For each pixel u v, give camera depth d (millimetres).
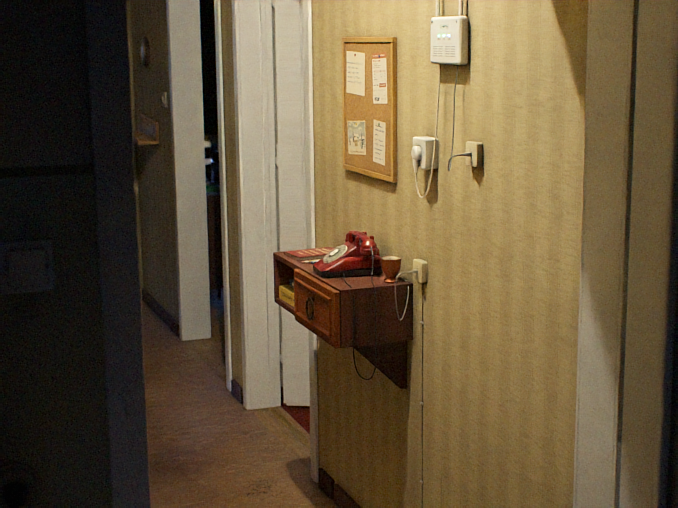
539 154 2534
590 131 2145
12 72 1641
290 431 4715
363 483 3743
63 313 1730
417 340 3242
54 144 1681
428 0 2997
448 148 2957
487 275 2811
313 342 4067
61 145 1685
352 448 3814
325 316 3235
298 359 4965
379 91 3322
